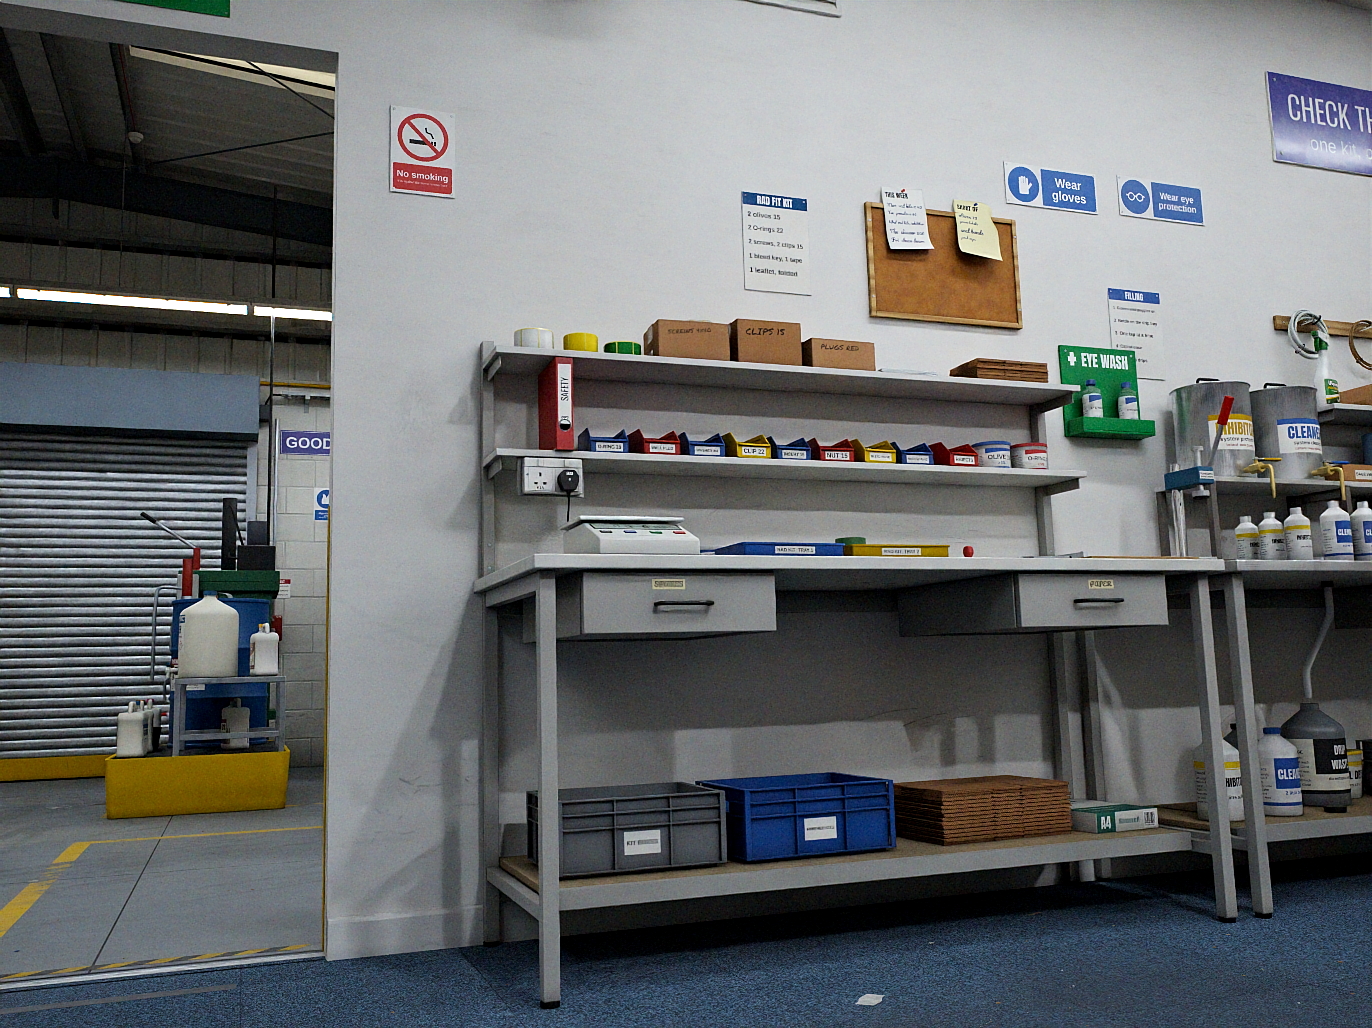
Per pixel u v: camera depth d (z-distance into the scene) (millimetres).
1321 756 3553
